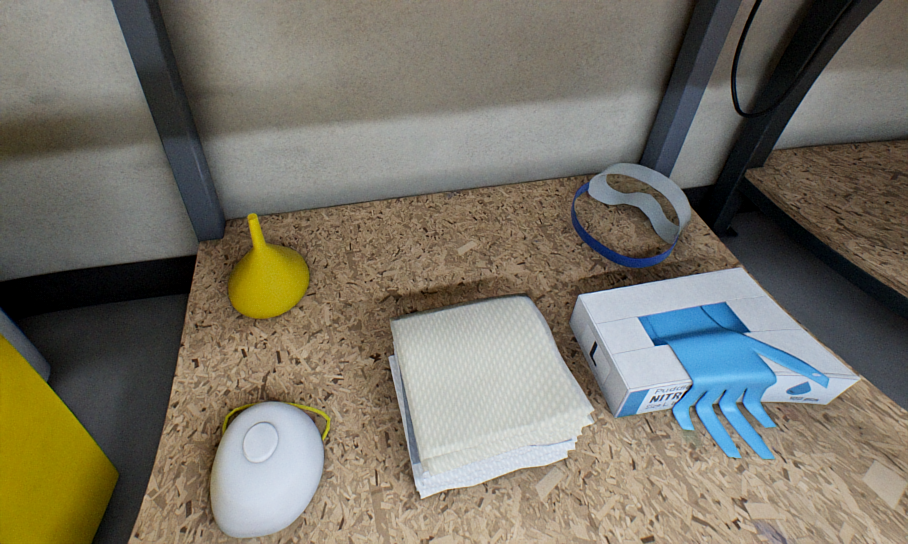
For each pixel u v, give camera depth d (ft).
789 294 3.063
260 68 2.306
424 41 2.366
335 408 1.919
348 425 1.867
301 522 1.634
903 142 3.236
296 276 2.318
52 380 2.680
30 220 2.594
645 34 2.556
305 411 1.910
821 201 2.803
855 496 1.803
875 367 2.785
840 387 1.889
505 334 1.848
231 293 2.286
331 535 1.609
